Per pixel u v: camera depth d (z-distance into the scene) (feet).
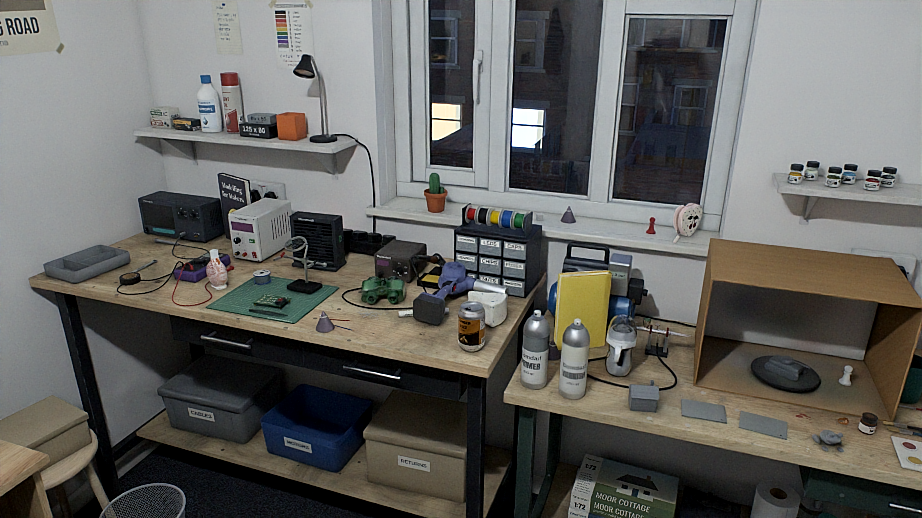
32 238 6.573
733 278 4.968
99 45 7.014
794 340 5.821
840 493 4.708
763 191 5.790
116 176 7.448
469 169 7.250
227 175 7.318
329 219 6.557
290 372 8.590
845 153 5.464
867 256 5.420
